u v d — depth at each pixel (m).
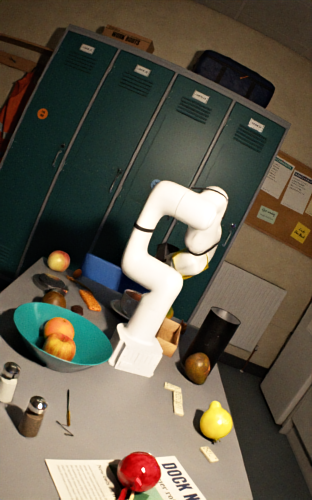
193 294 2.577
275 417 2.493
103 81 2.284
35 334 0.924
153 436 0.767
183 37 2.669
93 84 2.287
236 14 2.507
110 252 2.518
